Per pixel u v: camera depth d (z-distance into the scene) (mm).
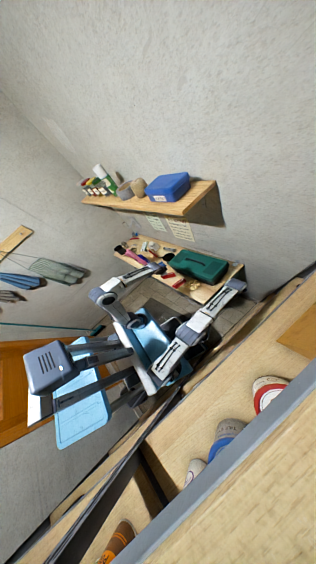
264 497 70
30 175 849
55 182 935
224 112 303
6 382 1084
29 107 635
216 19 215
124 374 596
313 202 366
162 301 1942
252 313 995
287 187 367
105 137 551
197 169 461
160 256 1233
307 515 64
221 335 1444
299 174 330
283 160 322
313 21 181
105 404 547
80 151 731
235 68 245
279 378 294
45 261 1169
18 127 722
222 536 70
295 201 387
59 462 820
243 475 76
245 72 244
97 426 517
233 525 70
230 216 571
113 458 641
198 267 832
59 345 396
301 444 73
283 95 244
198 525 74
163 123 390
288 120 266
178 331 445
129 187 626
